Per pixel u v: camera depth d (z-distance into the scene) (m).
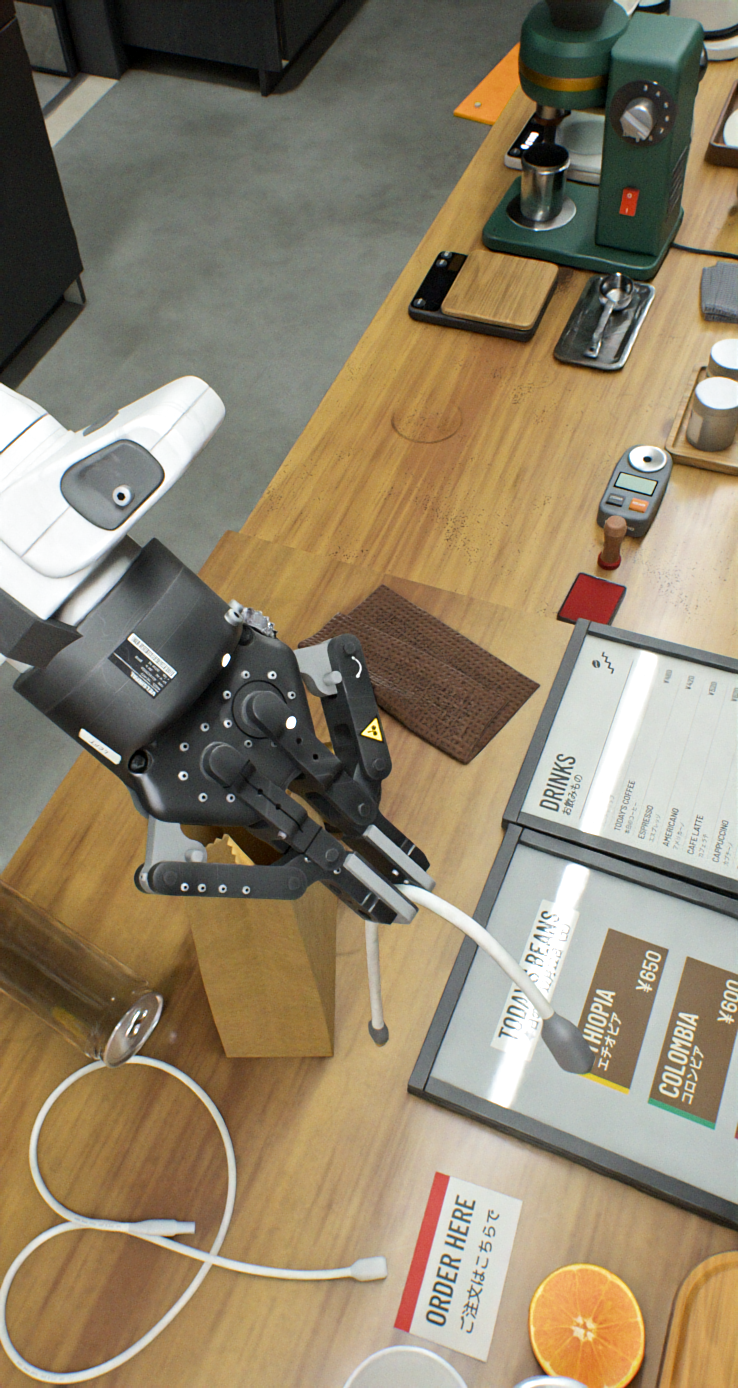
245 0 3.413
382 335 1.521
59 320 3.027
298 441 1.413
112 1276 0.846
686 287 1.548
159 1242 0.851
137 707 0.422
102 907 1.010
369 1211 0.862
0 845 2.143
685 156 1.518
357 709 0.480
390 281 3.068
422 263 1.605
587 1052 0.465
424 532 1.318
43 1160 0.893
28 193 2.712
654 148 1.442
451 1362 0.807
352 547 1.309
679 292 1.543
